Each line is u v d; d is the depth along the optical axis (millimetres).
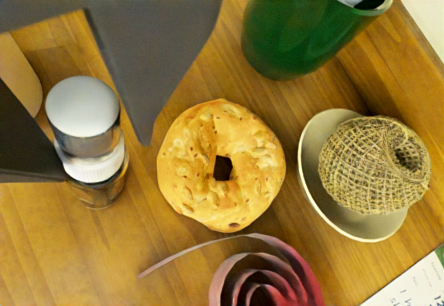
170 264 183
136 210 187
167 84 63
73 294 161
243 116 203
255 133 201
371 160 186
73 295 161
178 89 227
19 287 154
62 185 177
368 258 233
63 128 78
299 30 195
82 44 213
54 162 98
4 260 156
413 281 238
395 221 230
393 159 185
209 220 186
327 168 213
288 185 231
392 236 249
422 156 195
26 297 154
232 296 174
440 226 271
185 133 182
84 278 165
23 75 158
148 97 65
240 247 201
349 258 227
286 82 267
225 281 191
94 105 81
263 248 207
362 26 190
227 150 208
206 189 184
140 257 179
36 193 171
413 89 249
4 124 78
